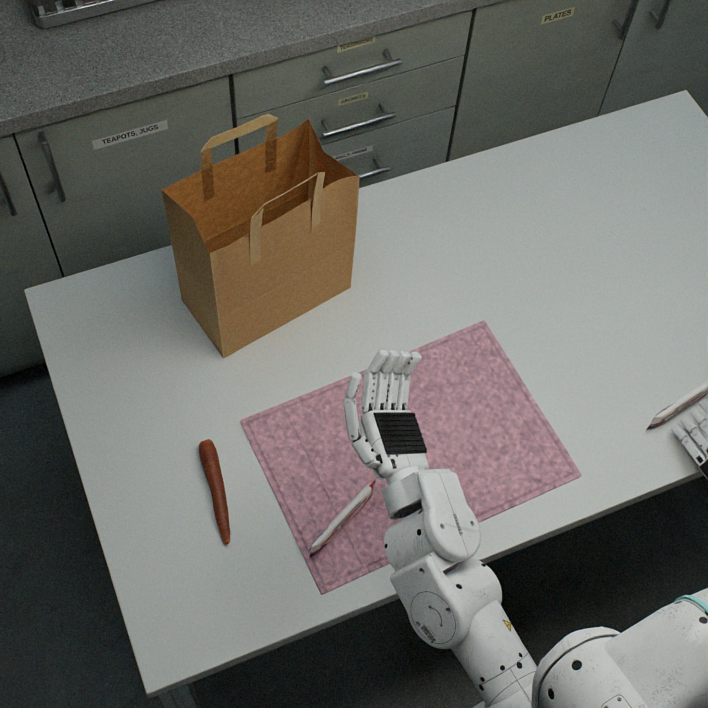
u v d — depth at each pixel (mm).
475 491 1604
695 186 1948
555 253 1854
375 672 2151
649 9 2211
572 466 1633
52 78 1766
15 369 2475
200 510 1575
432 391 1693
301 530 1561
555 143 1991
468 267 1831
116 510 1570
